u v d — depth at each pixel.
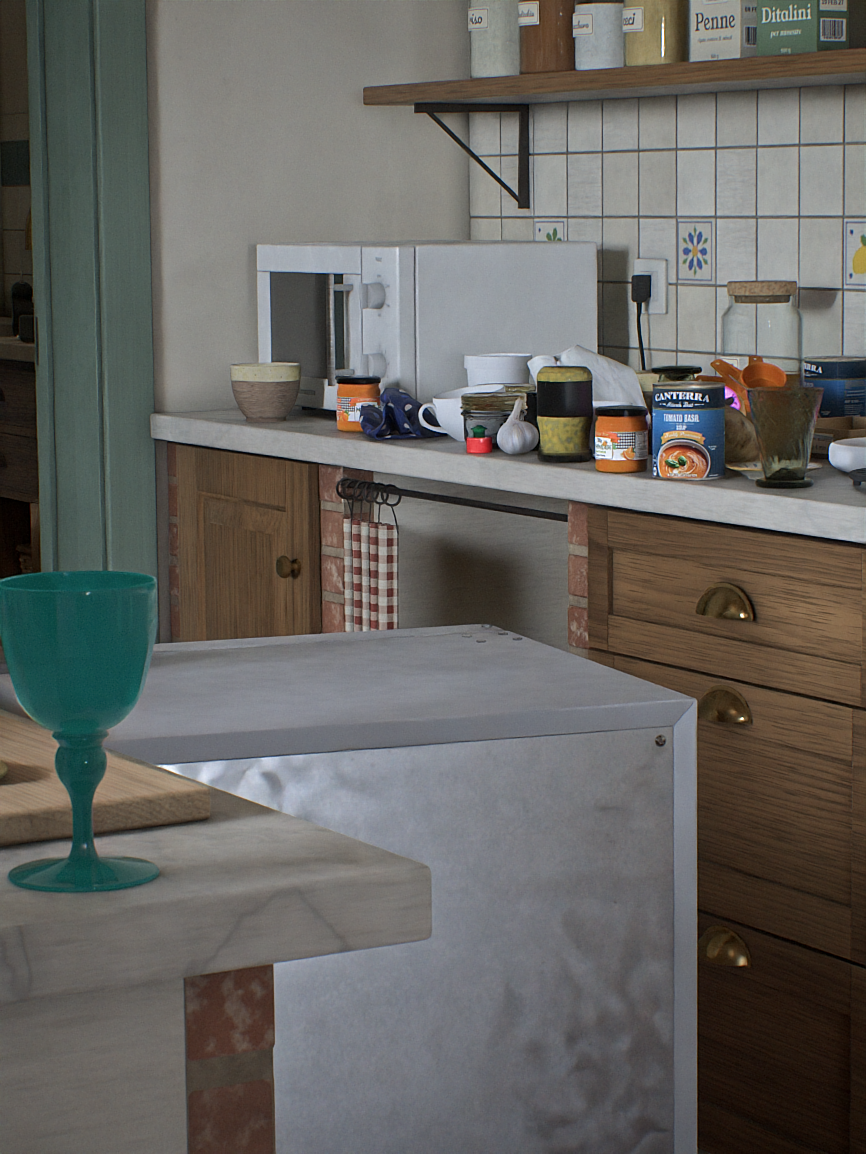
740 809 3.526
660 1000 2.312
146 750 2.149
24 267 8.835
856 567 3.291
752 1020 3.536
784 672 3.419
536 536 4.517
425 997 2.245
